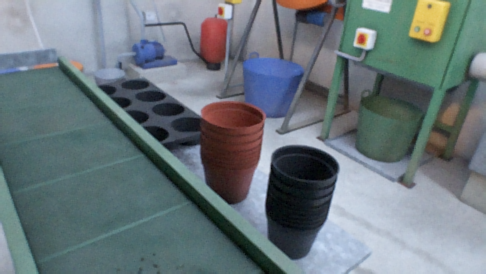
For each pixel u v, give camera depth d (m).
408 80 1.884
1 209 0.446
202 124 0.639
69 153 0.621
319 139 2.324
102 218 0.486
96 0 2.789
